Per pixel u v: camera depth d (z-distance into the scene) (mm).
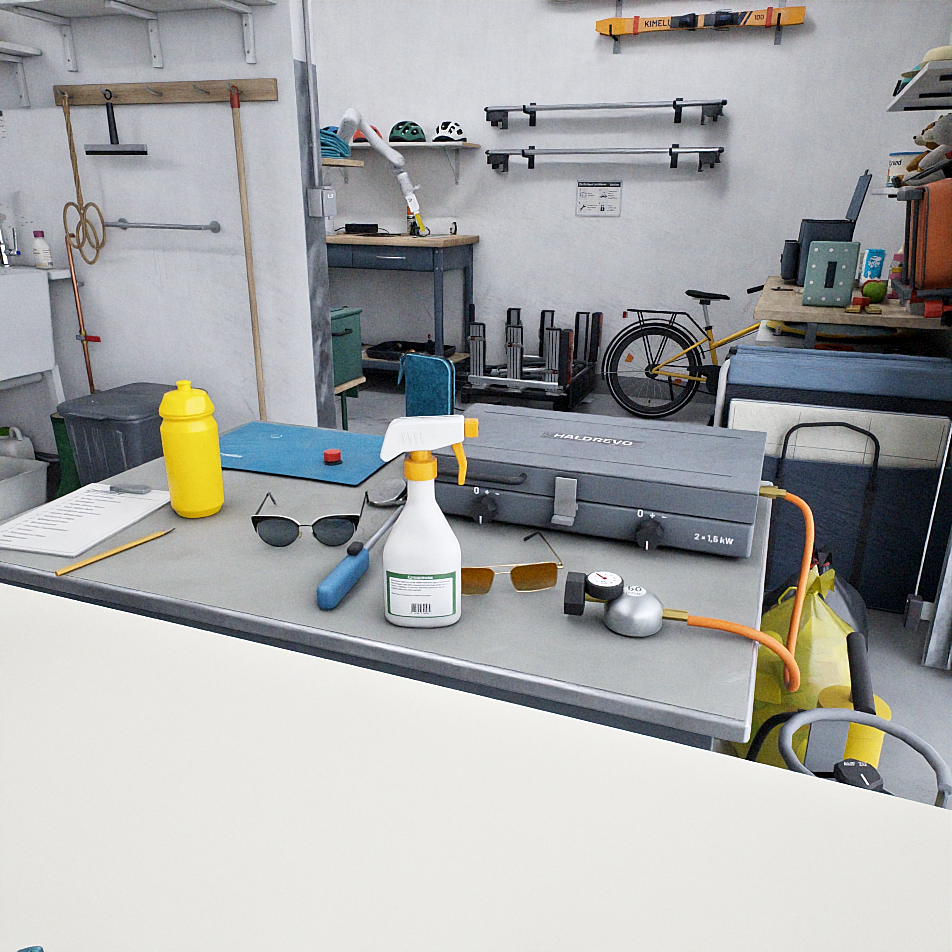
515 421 1249
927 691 1959
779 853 515
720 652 806
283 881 490
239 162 2478
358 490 1235
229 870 497
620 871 499
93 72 2634
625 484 1016
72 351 3046
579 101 4377
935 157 2466
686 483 988
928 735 1800
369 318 5238
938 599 1981
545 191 4589
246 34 2386
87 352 2982
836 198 4095
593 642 821
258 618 865
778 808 552
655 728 745
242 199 2514
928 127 2687
